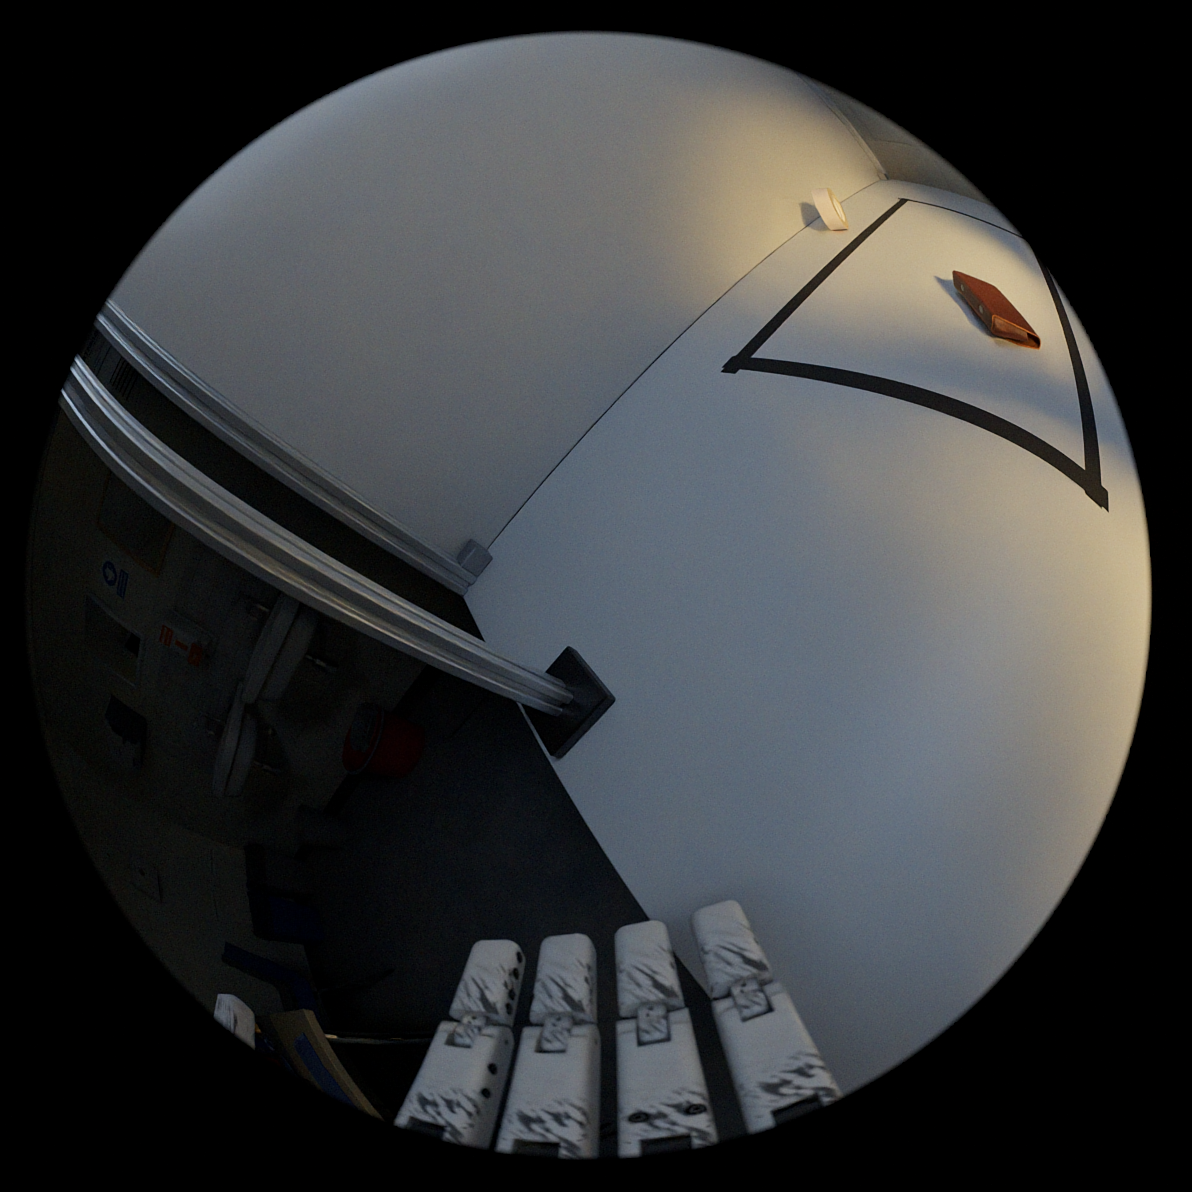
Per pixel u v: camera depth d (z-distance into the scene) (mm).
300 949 1345
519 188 274
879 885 117
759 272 427
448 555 447
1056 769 72
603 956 765
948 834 107
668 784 213
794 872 147
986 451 159
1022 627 119
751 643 223
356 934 1320
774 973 121
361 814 1732
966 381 180
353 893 1479
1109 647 58
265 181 114
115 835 601
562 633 327
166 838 1100
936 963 65
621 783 231
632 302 405
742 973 54
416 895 1236
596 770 246
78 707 643
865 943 103
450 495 425
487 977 66
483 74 118
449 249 288
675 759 218
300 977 738
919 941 84
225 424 248
